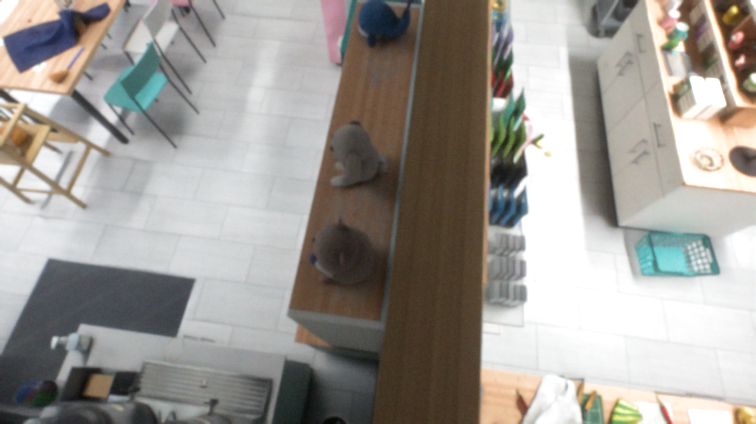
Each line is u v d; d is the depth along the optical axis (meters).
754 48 2.384
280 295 2.784
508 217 1.455
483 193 0.670
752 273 2.840
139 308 2.749
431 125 0.729
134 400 1.541
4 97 2.887
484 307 1.413
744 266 2.862
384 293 0.937
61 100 3.517
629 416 1.635
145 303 2.764
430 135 0.719
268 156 3.265
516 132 1.602
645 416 1.670
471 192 0.670
